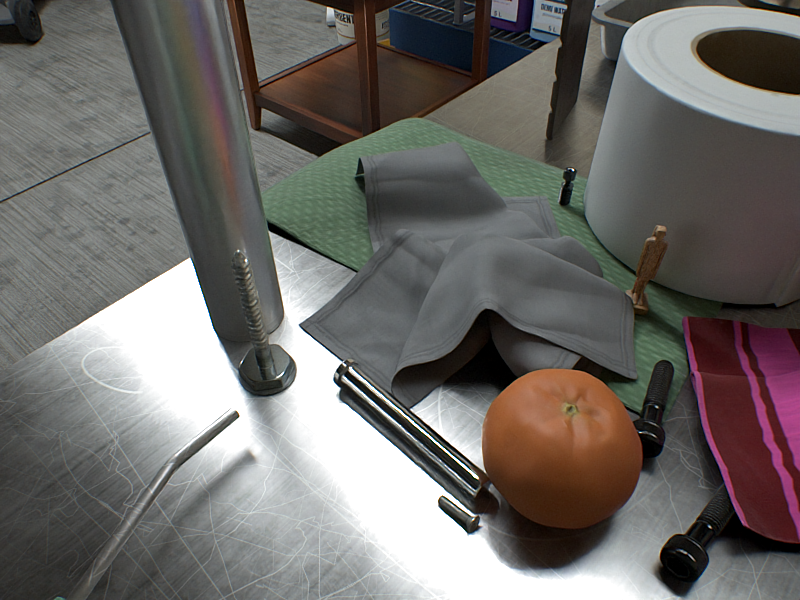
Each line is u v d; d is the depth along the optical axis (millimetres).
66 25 3095
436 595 244
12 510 272
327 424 302
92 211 1969
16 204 2005
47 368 330
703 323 332
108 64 2751
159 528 266
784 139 283
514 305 315
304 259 389
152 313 358
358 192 432
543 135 490
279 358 321
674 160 317
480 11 2077
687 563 237
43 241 1866
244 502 274
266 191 448
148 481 282
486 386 317
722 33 358
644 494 273
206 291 321
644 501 271
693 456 286
